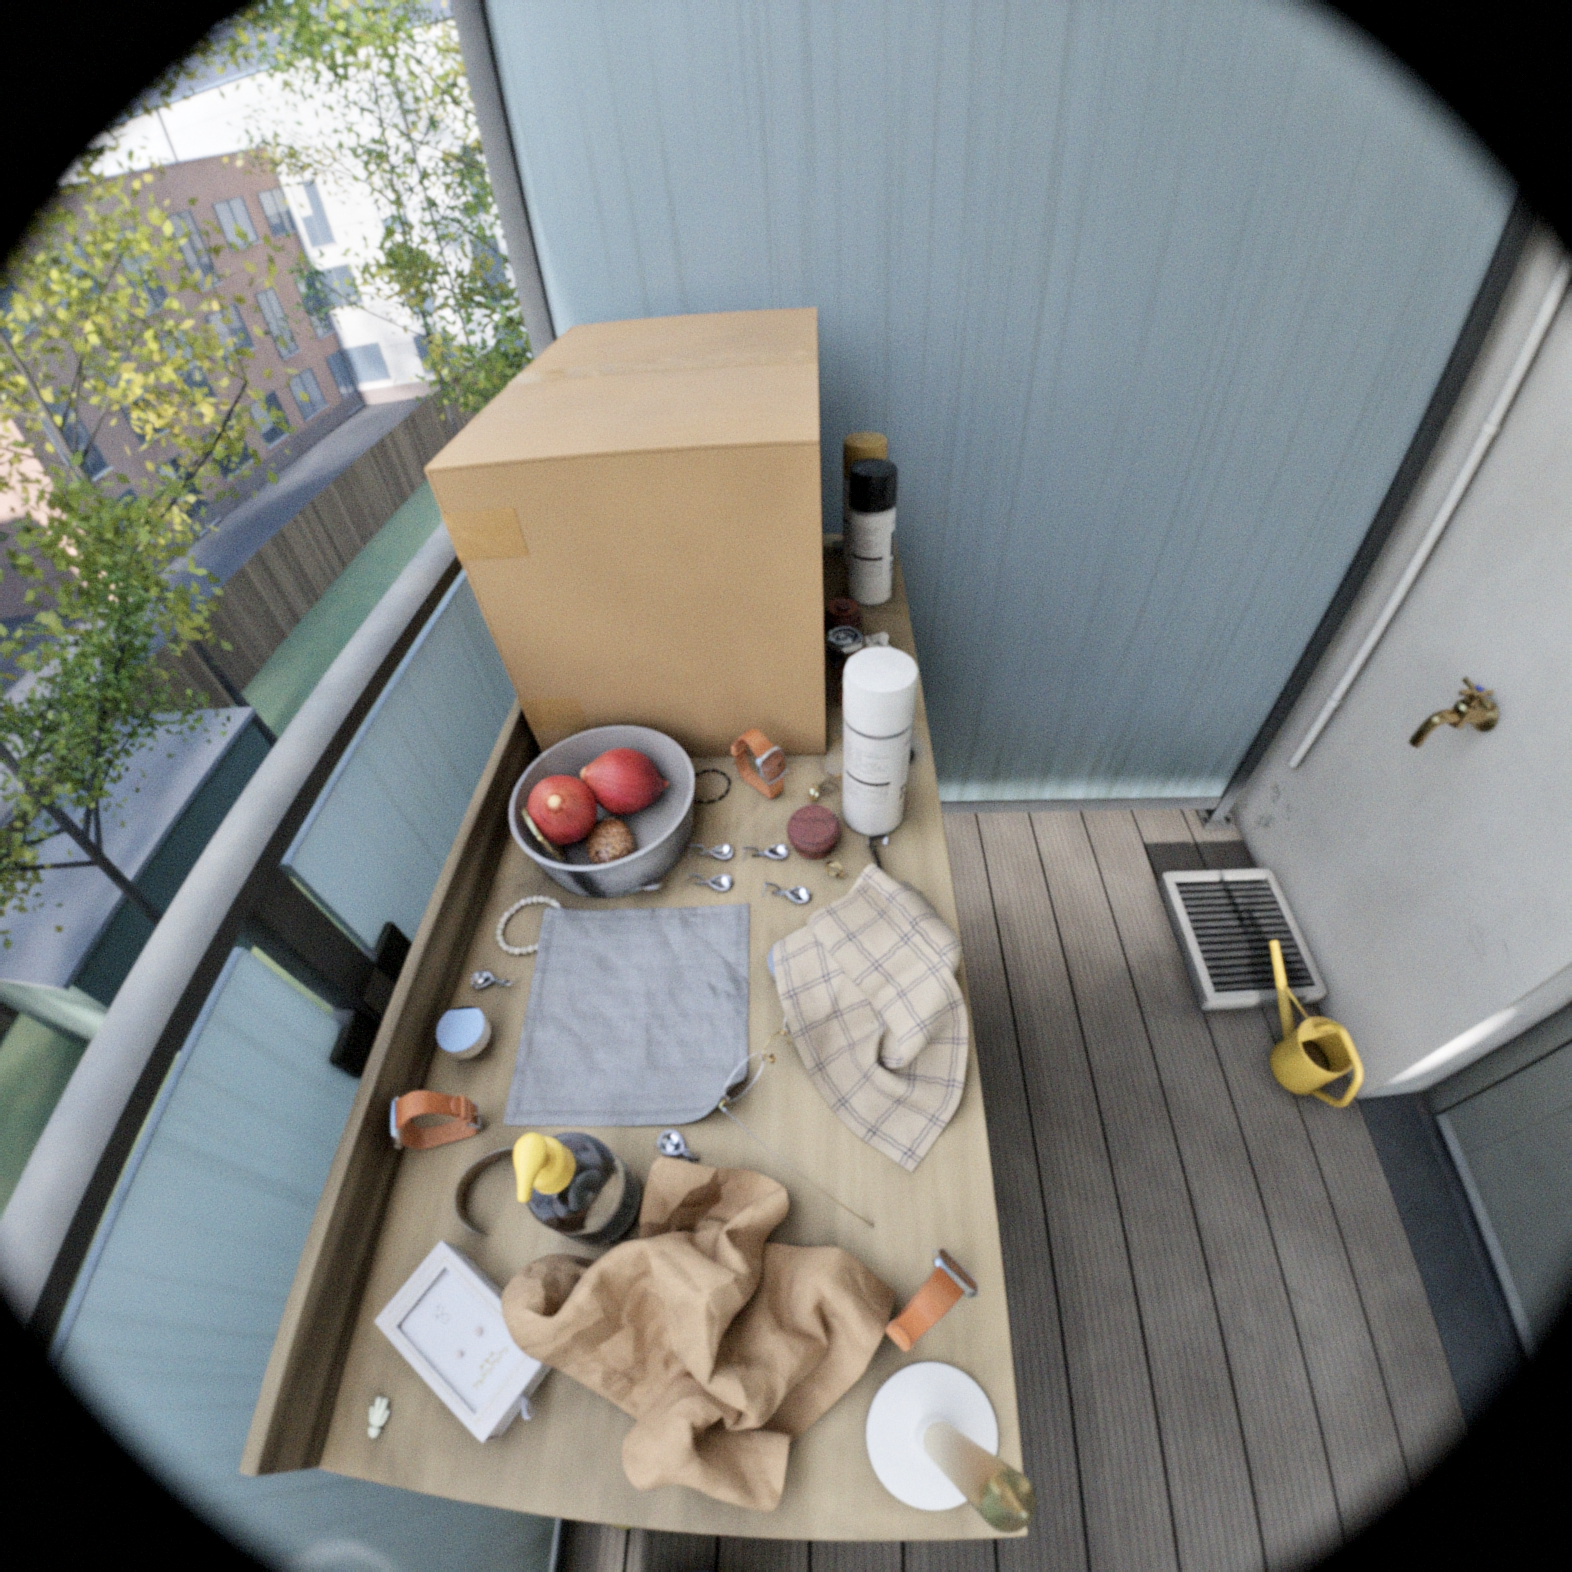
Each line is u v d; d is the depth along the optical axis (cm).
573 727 76.3
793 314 82.1
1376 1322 96.9
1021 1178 121.1
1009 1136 126.4
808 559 60.2
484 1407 37.4
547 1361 37.8
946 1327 41.9
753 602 63.7
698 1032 57.3
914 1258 45.0
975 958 152.7
